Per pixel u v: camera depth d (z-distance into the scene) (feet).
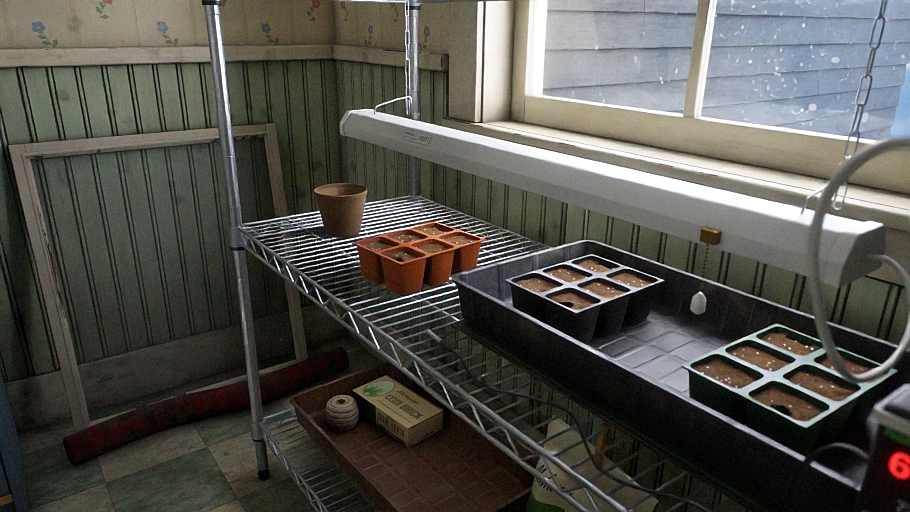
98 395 5.716
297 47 5.864
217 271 6.068
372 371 5.075
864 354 2.345
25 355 5.303
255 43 5.704
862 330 2.772
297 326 6.348
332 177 6.502
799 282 2.953
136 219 5.509
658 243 3.548
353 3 5.736
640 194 2.260
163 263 5.558
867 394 2.056
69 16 4.841
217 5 3.749
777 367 2.165
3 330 5.154
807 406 1.943
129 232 5.531
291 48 5.832
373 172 5.997
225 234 6.014
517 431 2.138
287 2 5.767
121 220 5.441
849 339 2.381
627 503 2.894
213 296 6.115
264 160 6.030
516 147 2.894
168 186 5.588
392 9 5.254
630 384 2.129
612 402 2.232
